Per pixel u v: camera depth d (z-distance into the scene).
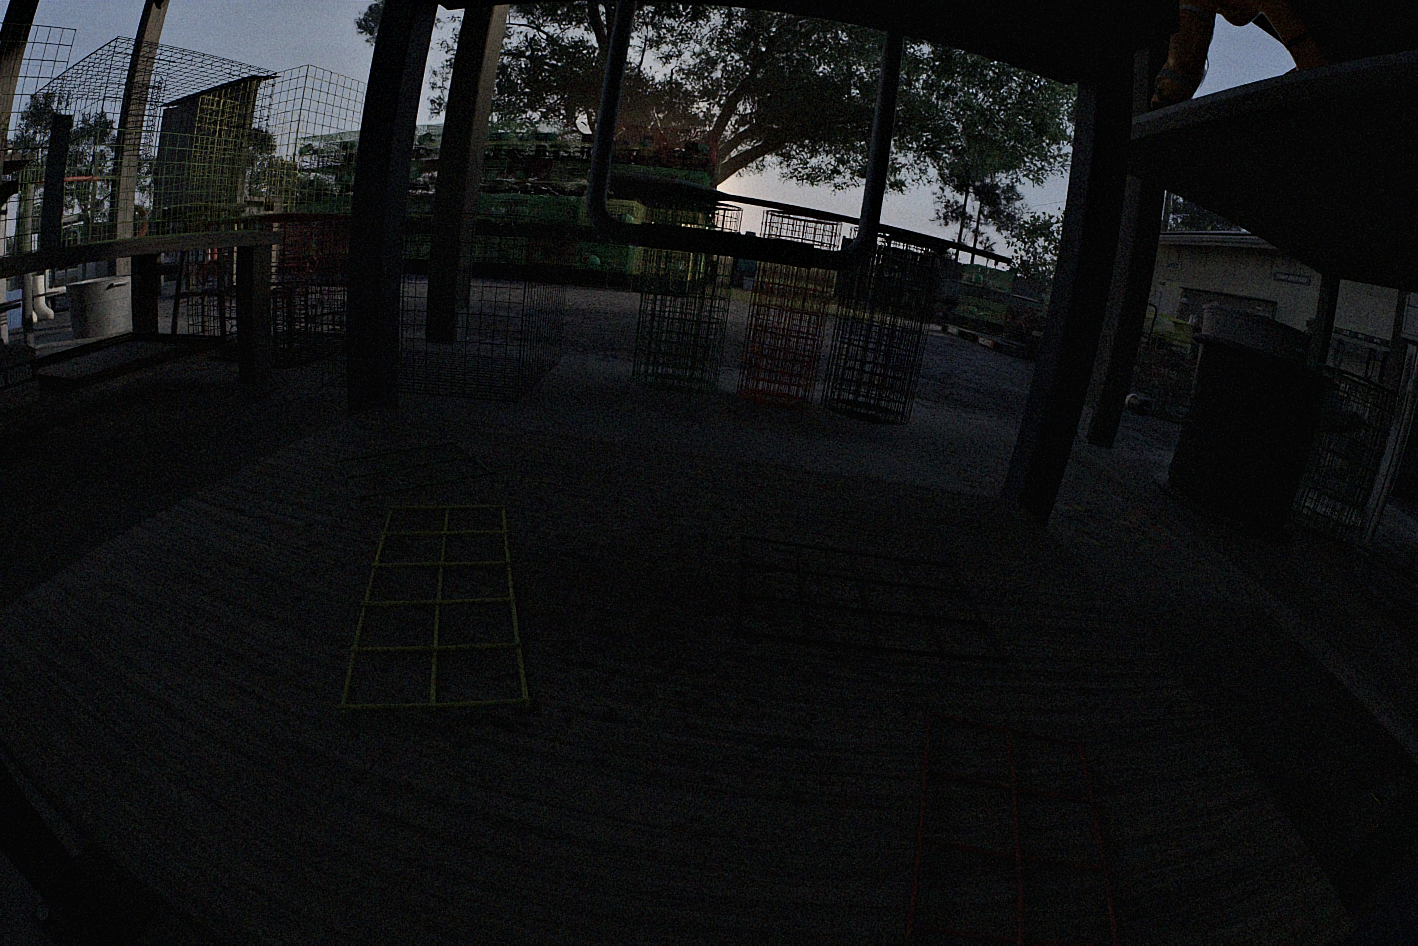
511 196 6.221
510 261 6.828
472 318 2.973
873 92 11.110
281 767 0.154
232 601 0.228
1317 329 0.863
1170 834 0.164
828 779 0.202
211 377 1.388
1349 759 0.420
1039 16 0.416
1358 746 0.438
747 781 0.198
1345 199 0.457
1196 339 0.715
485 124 1.995
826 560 0.378
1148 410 3.515
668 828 0.173
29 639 0.140
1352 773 0.394
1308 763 0.437
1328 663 0.331
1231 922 0.114
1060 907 0.141
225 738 0.155
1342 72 0.250
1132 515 1.326
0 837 0.095
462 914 0.127
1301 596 0.435
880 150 0.587
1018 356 6.314
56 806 0.089
